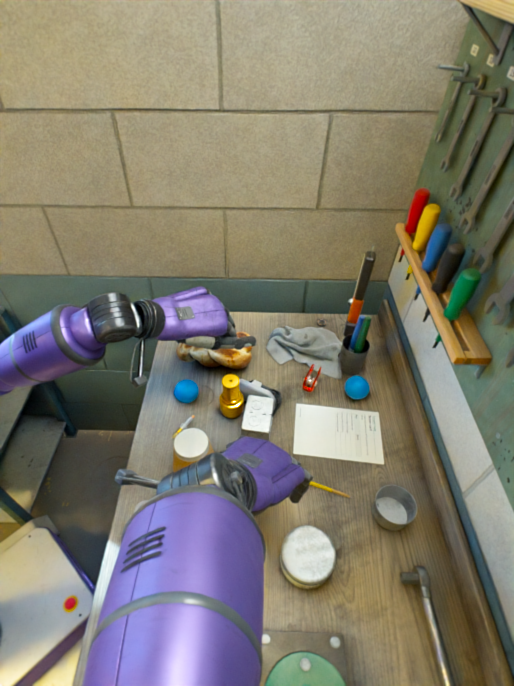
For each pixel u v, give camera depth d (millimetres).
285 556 775
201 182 1074
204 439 891
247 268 1275
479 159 707
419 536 851
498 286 643
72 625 1248
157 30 838
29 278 1332
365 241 1190
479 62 714
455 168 792
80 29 840
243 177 1060
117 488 1832
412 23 816
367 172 1041
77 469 1896
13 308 1435
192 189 1089
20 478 1721
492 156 668
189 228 1177
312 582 745
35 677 1220
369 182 1060
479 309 696
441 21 813
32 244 1234
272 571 806
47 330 793
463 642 726
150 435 1019
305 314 1333
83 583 1328
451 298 689
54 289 1364
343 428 1032
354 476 943
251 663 288
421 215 877
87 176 1072
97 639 294
